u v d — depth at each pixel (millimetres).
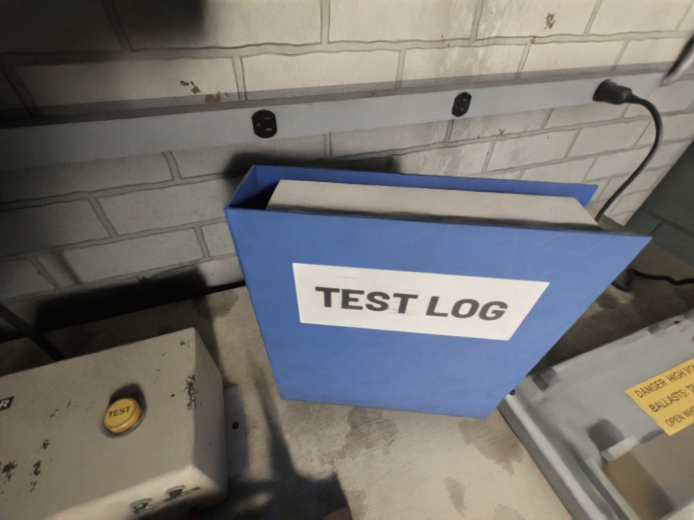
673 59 566
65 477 225
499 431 367
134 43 306
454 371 304
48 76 301
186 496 261
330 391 362
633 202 875
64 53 294
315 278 228
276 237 203
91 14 284
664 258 605
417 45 398
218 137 361
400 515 308
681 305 517
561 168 664
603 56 509
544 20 434
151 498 237
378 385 340
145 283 497
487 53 438
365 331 269
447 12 385
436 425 371
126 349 303
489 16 405
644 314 502
